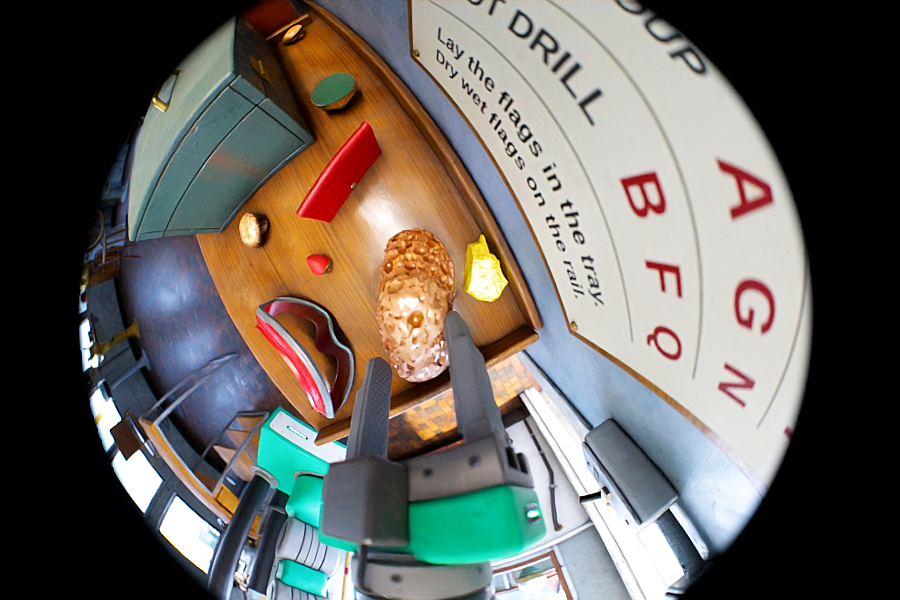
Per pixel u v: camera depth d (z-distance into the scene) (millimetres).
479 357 141
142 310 894
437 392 262
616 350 106
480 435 85
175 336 1081
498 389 1446
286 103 122
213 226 176
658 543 62
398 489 67
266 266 232
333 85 140
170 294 970
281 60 121
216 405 1324
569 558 462
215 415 1358
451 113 141
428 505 63
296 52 121
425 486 71
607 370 145
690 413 51
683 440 64
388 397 173
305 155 198
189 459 1220
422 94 153
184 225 121
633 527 73
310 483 329
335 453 390
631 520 77
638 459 110
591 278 102
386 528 51
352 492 59
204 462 1433
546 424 1119
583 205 77
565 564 442
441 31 50
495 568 569
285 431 346
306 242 231
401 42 92
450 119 151
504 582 1313
